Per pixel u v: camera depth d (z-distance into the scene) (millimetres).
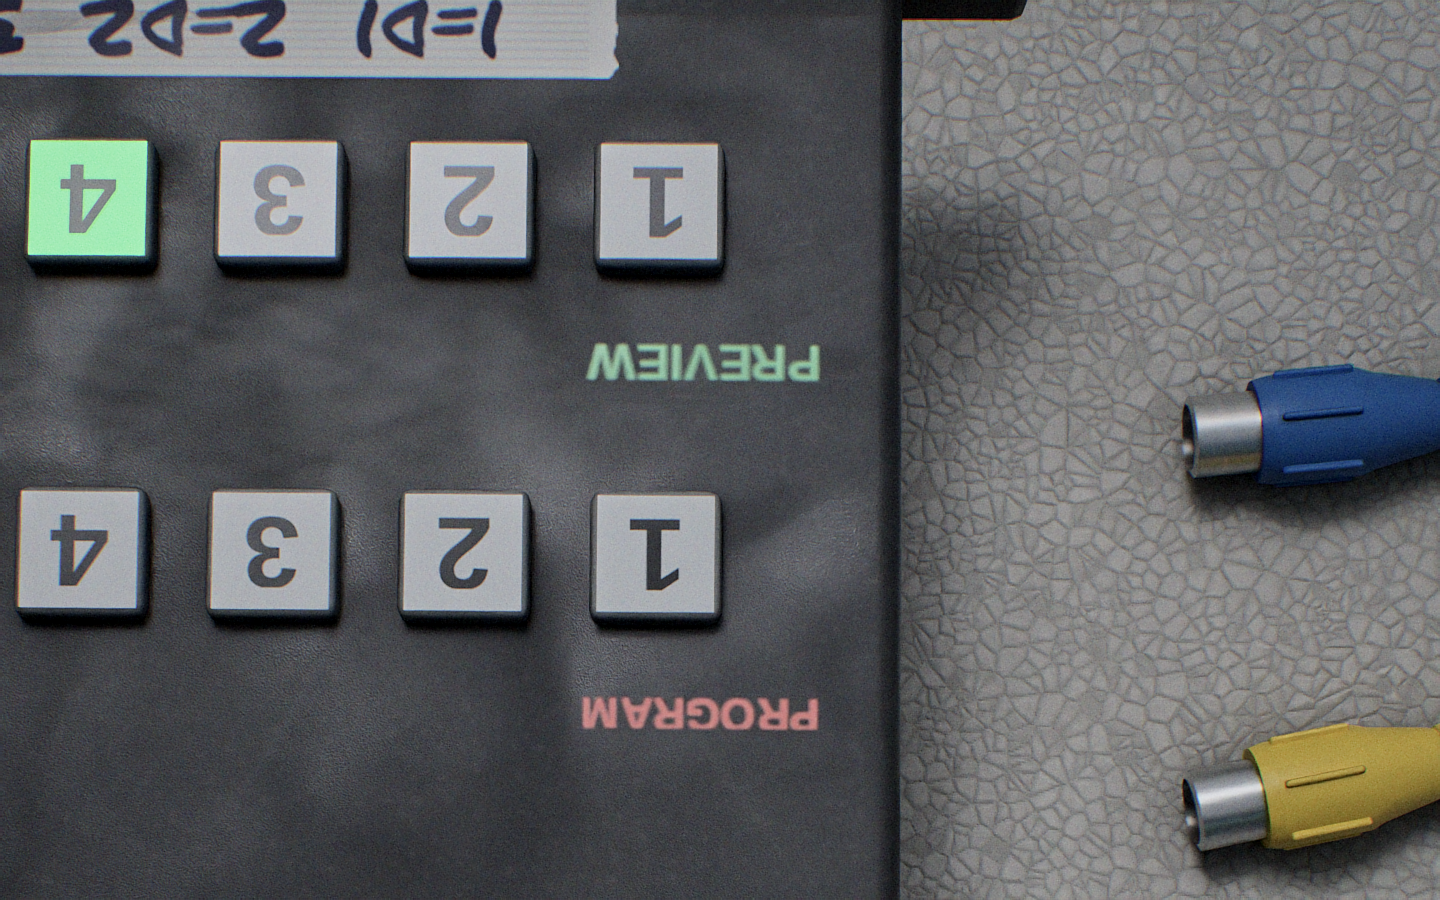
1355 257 512
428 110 444
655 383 440
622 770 435
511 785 435
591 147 443
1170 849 504
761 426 439
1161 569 508
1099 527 508
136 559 434
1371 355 510
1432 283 511
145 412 440
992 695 506
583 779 435
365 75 444
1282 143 514
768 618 437
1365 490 508
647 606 433
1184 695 506
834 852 434
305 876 434
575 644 437
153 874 434
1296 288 511
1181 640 507
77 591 434
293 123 444
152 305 441
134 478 439
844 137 443
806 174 442
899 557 440
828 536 438
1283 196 513
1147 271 512
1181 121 514
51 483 439
